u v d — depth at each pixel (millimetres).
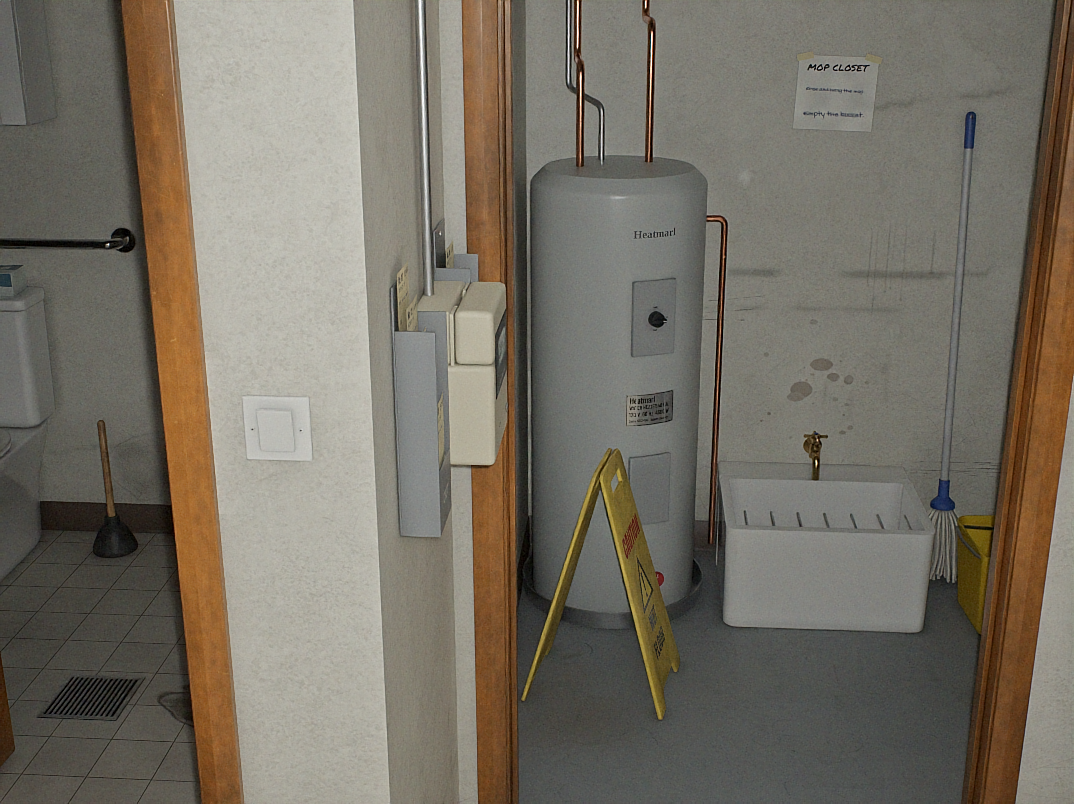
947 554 3858
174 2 1513
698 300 3519
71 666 3475
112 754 3096
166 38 1511
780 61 3645
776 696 3329
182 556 1732
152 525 4257
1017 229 3745
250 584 1751
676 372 3502
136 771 3032
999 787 2489
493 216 2212
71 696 3329
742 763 3056
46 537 4235
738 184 3764
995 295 3810
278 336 1635
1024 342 2269
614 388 3460
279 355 1643
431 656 2199
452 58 2145
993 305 3820
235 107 1546
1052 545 2339
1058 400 2237
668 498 3591
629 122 3731
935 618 3713
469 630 2485
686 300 3461
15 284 3898
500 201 2215
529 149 3777
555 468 3611
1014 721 2441
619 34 3655
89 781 2996
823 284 3839
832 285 3837
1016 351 2345
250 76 1533
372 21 1606
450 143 2190
